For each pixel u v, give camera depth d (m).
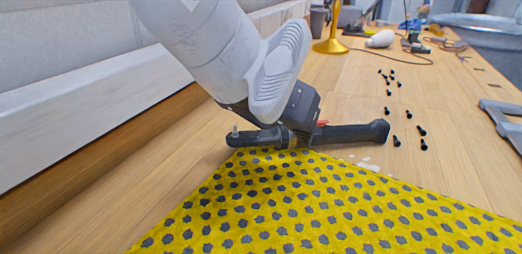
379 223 0.280
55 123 0.251
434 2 3.084
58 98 0.249
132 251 0.249
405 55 0.853
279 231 0.271
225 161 0.367
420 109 0.523
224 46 0.206
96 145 0.329
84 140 0.281
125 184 0.331
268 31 0.725
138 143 0.394
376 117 0.492
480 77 0.686
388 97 0.570
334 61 0.786
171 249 0.252
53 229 0.274
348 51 0.866
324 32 1.142
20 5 0.249
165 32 0.185
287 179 0.336
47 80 0.273
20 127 0.225
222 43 0.204
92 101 0.281
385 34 0.891
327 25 1.159
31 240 0.262
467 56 0.854
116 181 0.336
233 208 0.295
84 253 0.251
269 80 0.212
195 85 0.502
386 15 5.389
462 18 1.814
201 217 0.284
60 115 0.253
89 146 0.321
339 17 1.177
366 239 0.264
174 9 0.173
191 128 0.448
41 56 0.272
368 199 0.309
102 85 0.289
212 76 0.222
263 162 0.365
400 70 0.724
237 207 0.297
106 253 0.252
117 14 0.343
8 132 0.217
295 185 0.327
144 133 0.402
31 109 0.230
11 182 0.226
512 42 1.346
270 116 0.210
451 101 0.557
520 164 0.378
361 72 0.706
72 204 0.303
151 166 0.362
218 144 0.409
